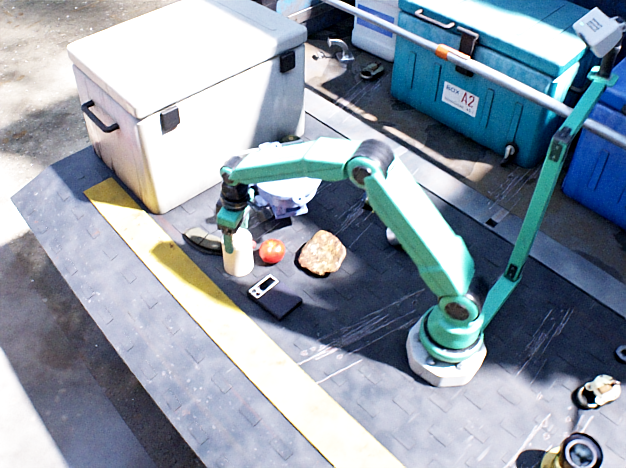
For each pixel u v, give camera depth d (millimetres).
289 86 1758
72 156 1879
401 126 1938
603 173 1511
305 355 1290
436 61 1846
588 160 1536
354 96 2085
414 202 1068
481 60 1706
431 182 1720
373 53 2288
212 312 1385
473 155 1807
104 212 1664
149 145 1505
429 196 1674
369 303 1394
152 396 1266
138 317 1410
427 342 1185
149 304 1426
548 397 1159
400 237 1081
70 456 1802
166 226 1623
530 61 1573
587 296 1360
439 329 1152
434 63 1856
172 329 1365
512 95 1670
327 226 1600
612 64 1195
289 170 1155
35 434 1861
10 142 3170
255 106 1700
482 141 1834
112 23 4251
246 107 1677
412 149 1843
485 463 1061
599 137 1480
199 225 1622
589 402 1139
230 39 1646
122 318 1419
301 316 1373
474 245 1519
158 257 1527
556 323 1306
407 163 1791
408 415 1160
